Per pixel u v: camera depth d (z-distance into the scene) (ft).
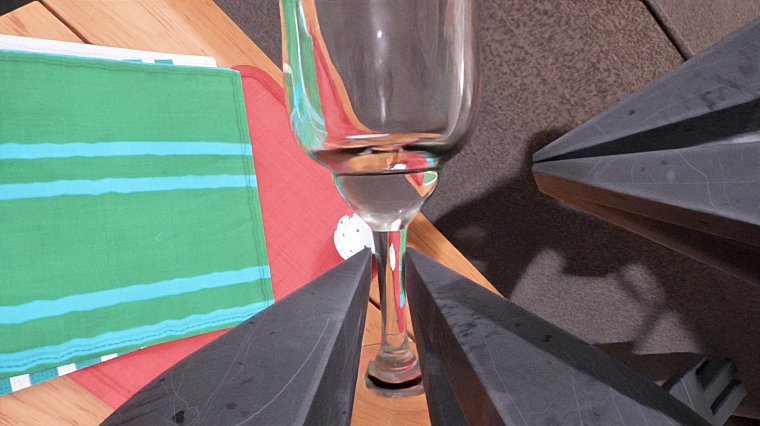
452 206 1.832
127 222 0.774
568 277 1.752
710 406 1.421
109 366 0.723
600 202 0.220
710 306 1.460
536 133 1.337
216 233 0.846
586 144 0.212
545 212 1.559
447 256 1.160
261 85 0.990
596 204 0.228
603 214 0.236
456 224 1.909
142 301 0.756
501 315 0.209
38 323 0.679
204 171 0.863
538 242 1.698
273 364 0.167
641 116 0.196
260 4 1.590
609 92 1.124
